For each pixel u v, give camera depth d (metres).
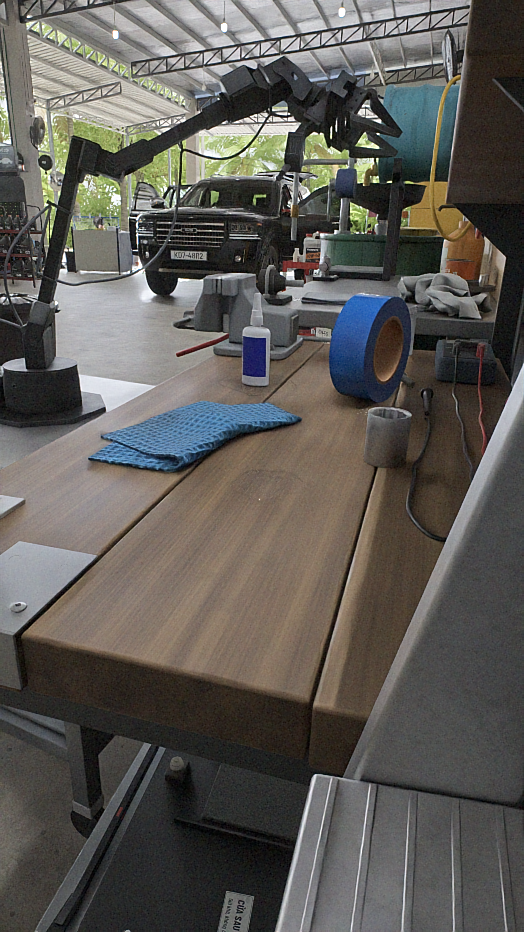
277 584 0.366
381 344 0.789
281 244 9.043
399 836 0.195
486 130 0.291
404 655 0.201
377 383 0.740
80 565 0.376
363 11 15.126
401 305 0.741
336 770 0.283
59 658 0.313
